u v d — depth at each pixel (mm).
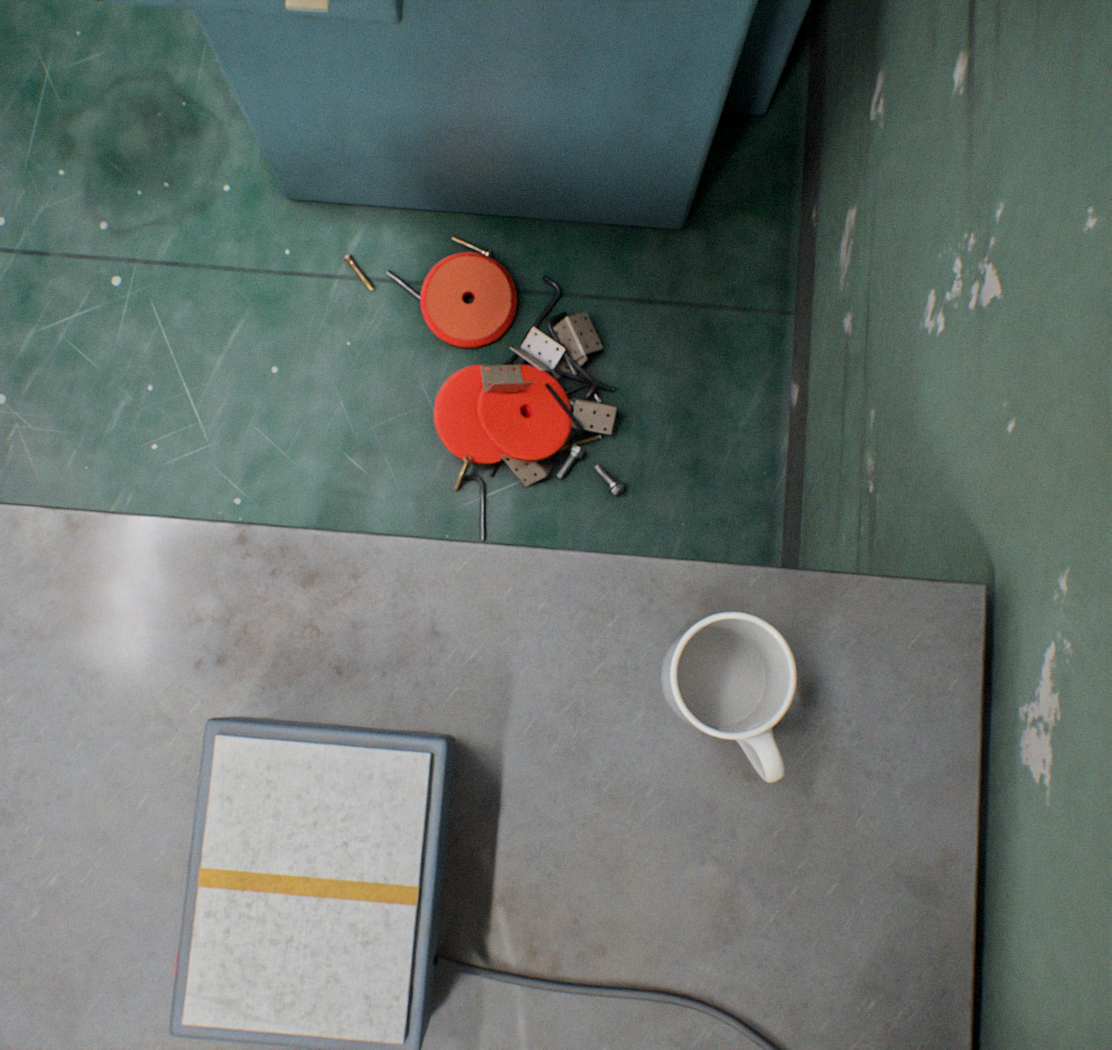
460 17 1282
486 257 1780
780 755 797
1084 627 757
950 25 1141
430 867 780
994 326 959
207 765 789
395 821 778
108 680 879
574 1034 844
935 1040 843
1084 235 805
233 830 778
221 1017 762
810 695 875
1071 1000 733
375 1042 766
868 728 872
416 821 778
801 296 1756
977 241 1015
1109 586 728
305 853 776
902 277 1234
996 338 952
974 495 973
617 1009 846
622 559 889
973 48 1067
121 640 882
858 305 1410
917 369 1156
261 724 794
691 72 1354
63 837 864
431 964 804
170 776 869
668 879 858
